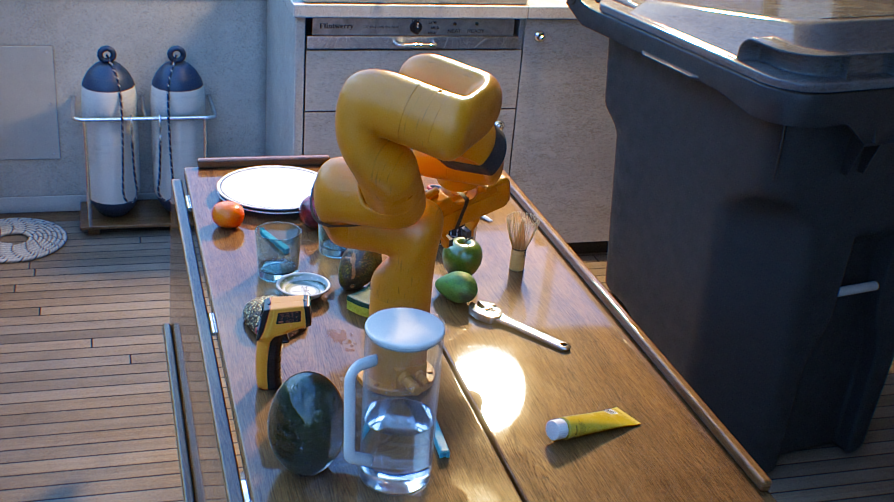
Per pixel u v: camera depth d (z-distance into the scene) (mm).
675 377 1908
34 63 3855
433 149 1457
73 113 3775
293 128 3541
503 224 2476
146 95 4003
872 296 2828
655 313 2962
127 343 3310
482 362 1934
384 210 1594
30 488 2686
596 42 3674
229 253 2240
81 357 3224
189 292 2177
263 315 1744
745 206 2617
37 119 3938
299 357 1905
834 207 2583
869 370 2933
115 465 2788
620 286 3092
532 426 1771
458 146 1455
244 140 4166
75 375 3138
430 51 3544
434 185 2617
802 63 2385
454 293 2090
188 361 2233
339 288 2139
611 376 1931
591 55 3689
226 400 3079
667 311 2911
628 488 1647
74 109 3814
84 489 2697
